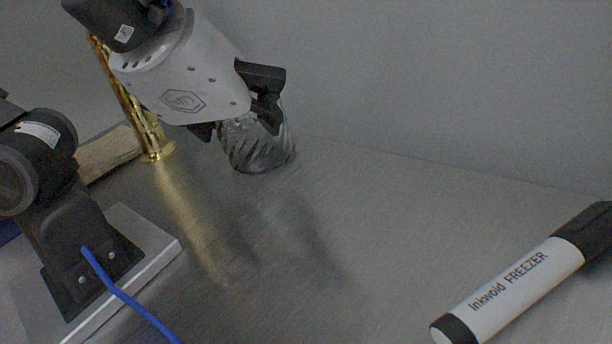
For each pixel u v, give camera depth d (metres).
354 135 0.725
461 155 0.560
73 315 0.279
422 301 0.208
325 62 0.696
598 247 0.191
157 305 0.280
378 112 0.650
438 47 0.511
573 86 0.411
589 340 0.165
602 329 0.167
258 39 0.826
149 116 0.527
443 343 0.178
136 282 0.299
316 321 0.221
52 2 0.723
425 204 0.272
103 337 0.271
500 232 0.229
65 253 0.278
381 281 0.229
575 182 0.454
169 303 0.277
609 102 0.393
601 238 0.191
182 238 0.344
